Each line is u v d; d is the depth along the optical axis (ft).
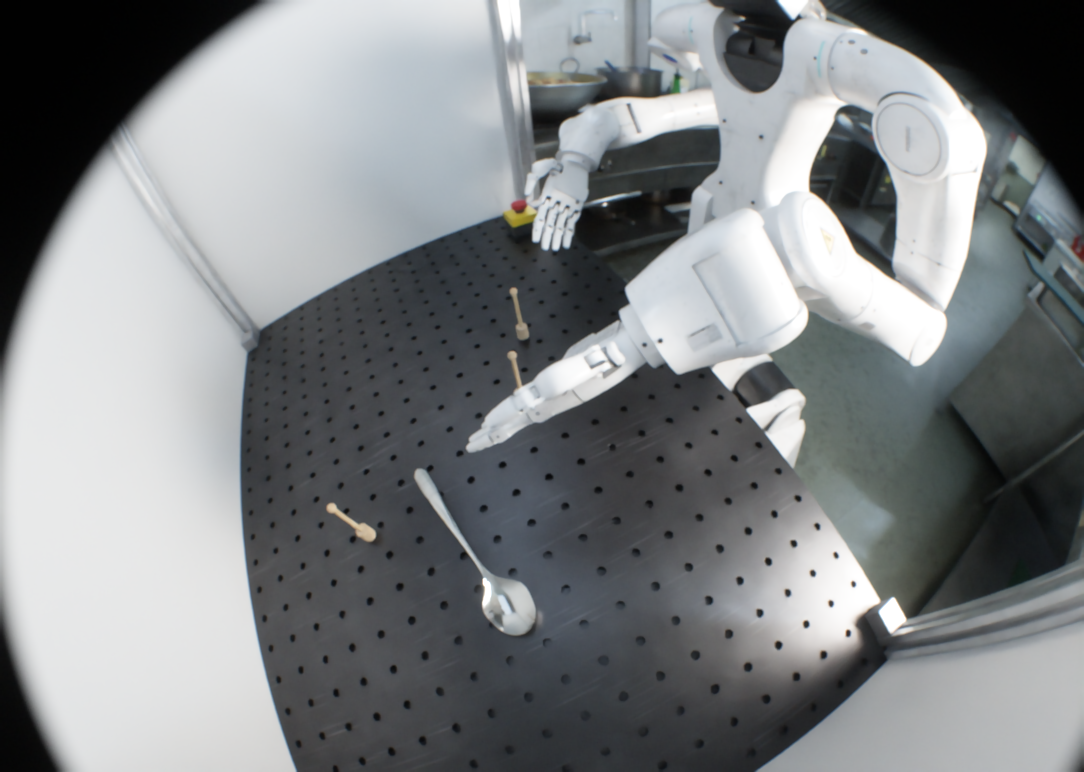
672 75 4.720
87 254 0.694
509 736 1.391
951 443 4.640
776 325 0.771
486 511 1.801
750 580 1.597
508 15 1.327
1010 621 0.714
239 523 1.827
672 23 0.911
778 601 1.548
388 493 1.871
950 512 4.174
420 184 2.387
